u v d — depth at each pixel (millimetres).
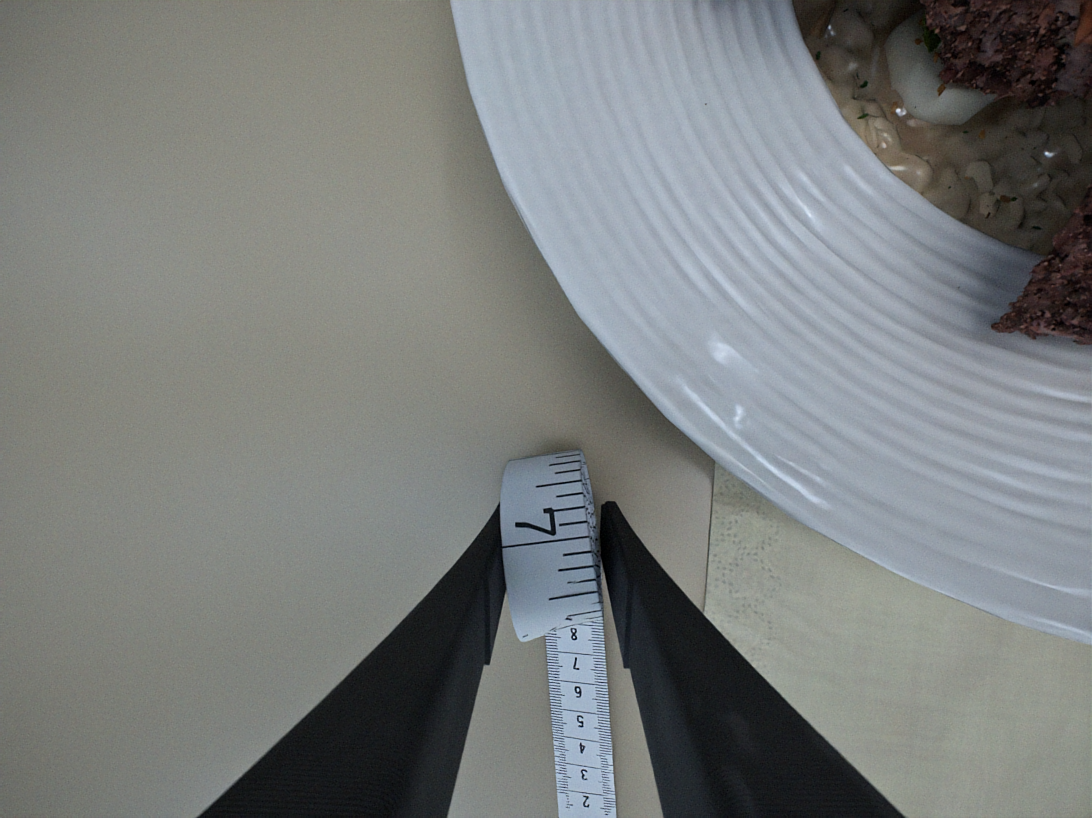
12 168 130
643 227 69
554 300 112
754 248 71
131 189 125
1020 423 67
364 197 117
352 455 119
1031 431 66
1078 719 99
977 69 69
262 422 122
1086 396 67
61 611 130
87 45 126
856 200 71
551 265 64
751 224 71
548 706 114
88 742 130
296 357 120
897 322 70
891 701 103
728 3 73
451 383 115
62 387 129
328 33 118
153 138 124
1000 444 66
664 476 109
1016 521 62
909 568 59
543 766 114
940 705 102
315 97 118
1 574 133
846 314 70
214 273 123
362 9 116
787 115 72
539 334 112
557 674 111
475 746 116
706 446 62
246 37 120
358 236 118
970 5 59
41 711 132
